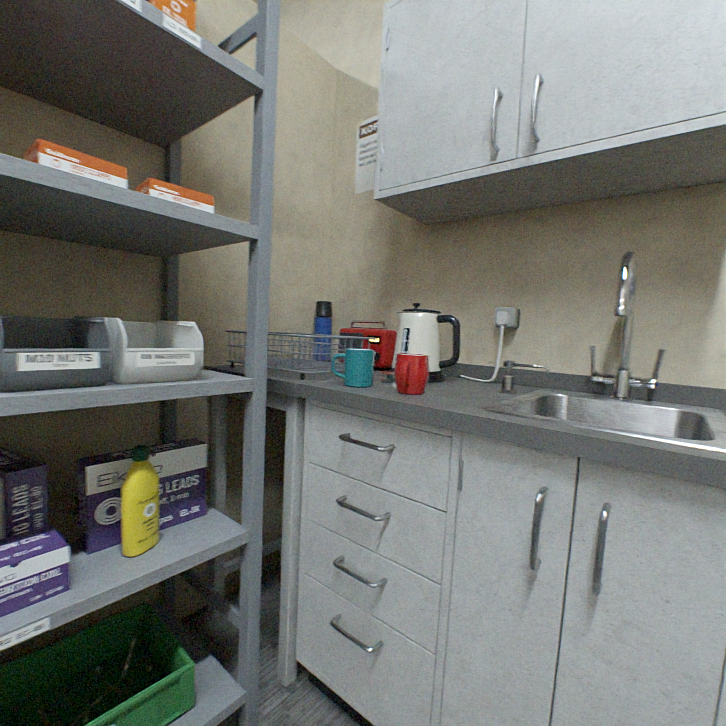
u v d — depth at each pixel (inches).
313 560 40.51
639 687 22.65
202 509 38.66
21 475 28.68
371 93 62.06
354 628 37.09
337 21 66.28
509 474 27.34
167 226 31.28
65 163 24.67
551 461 25.55
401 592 33.49
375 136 61.75
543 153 34.37
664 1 28.56
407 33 42.89
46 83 33.64
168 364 29.88
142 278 45.34
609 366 42.41
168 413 47.47
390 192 44.94
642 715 22.57
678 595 21.42
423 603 32.10
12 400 22.37
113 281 43.01
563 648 25.30
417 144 42.49
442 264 54.94
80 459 32.06
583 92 32.21
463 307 53.11
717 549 20.34
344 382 39.45
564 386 44.71
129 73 31.92
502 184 39.87
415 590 32.57
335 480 38.16
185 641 43.45
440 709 31.34
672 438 23.15
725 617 20.16
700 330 37.44
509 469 27.33
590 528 24.18
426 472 31.61
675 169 34.08
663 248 39.10
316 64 62.78
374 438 34.94
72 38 28.01
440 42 40.38
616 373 38.43
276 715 40.19
